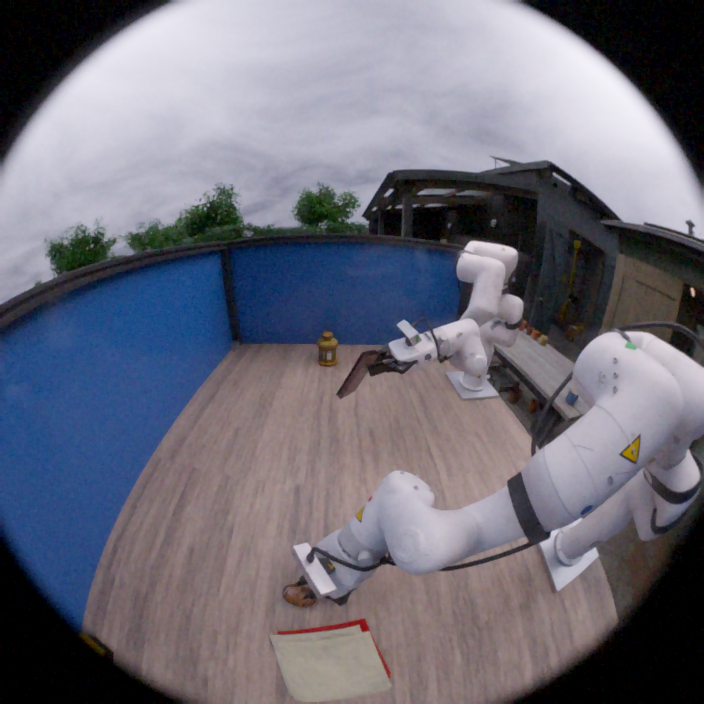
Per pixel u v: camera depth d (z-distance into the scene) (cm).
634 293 95.7
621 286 113.1
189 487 43.0
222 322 103.2
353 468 55.1
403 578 28.0
